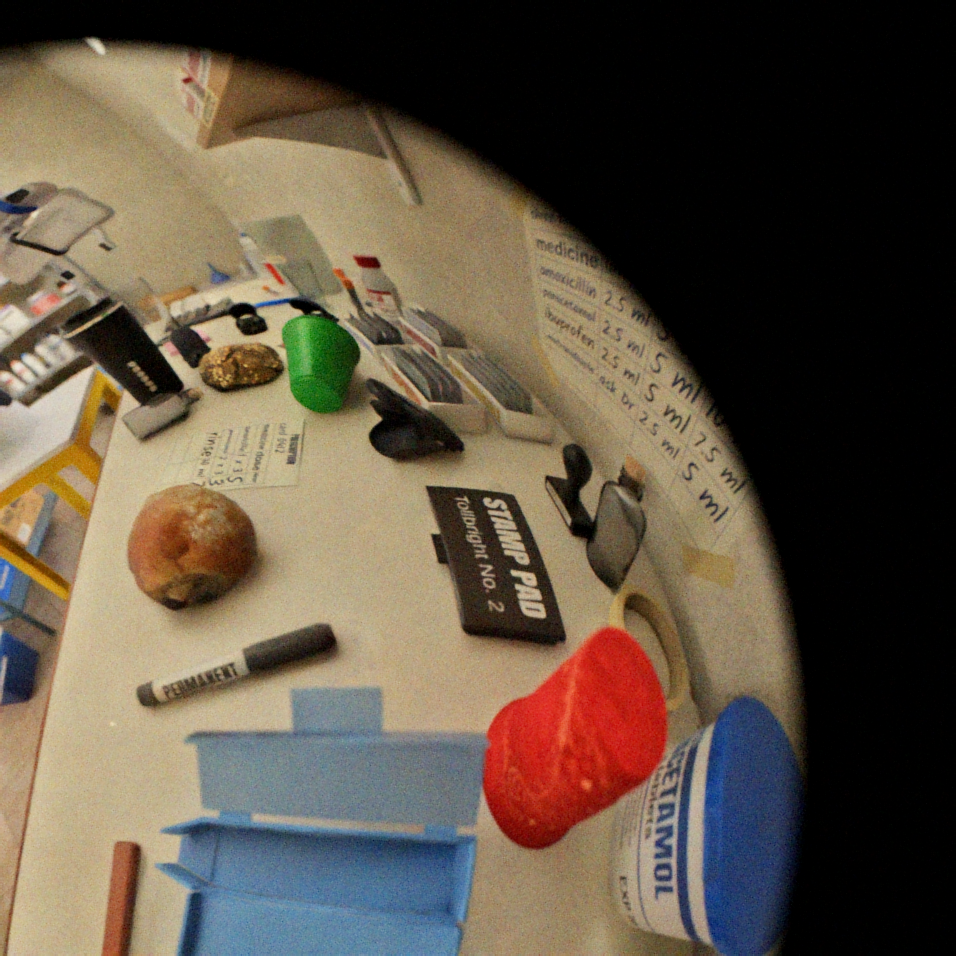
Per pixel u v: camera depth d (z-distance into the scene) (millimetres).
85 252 878
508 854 111
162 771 257
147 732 271
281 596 226
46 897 295
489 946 104
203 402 316
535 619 100
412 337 121
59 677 344
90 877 273
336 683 194
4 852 1705
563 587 86
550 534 86
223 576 232
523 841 102
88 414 600
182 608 276
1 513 1681
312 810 190
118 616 315
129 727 282
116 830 269
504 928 101
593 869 63
